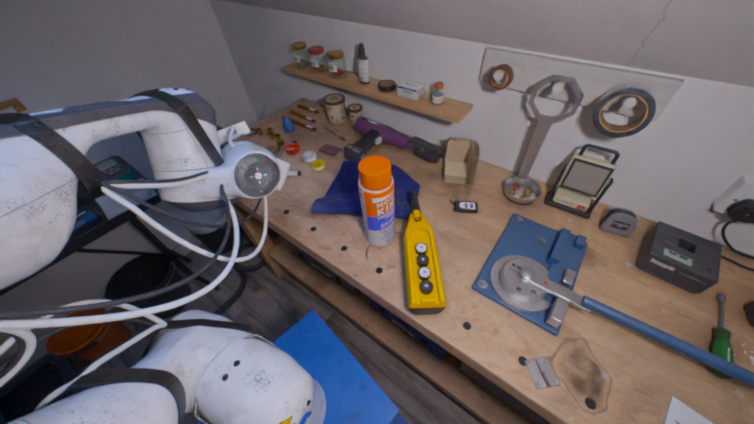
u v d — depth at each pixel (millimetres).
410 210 794
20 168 242
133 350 1439
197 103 406
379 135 1061
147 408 267
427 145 1027
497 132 905
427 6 688
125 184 309
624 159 740
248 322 1508
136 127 344
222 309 1525
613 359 560
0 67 985
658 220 780
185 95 401
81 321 222
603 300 641
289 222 847
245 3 1225
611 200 823
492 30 686
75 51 1106
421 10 718
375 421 628
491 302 650
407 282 643
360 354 1373
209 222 1852
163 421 272
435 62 885
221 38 1488
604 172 713
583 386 532
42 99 1089
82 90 1164
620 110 667
